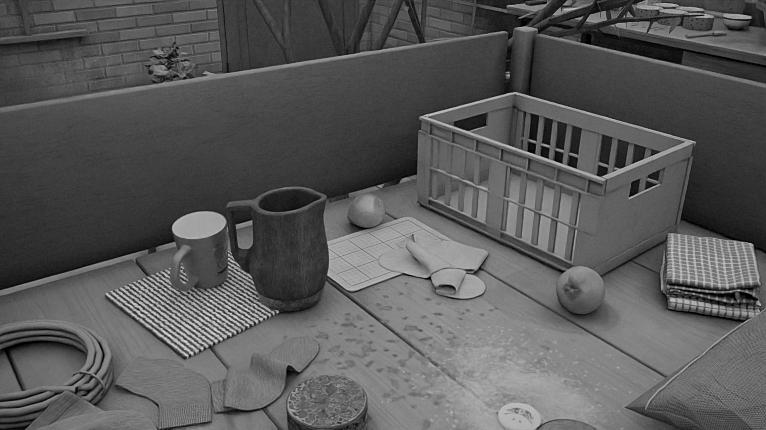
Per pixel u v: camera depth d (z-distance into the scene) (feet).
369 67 4.928
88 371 3.182
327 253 3.818
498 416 3.077
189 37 14.780
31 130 3.767
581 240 4.045
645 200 4.240
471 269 4.245
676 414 2.796
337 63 4.761
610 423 3.075
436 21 15.407
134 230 4.313
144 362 3.369
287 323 3.737
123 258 6.998
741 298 3.757
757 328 3.065
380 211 4.651
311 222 3.651
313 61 4.670
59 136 3.862
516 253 4.455
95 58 13.818
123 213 4.234
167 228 4.440
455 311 3.855
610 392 3.260
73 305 3.874
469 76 5.524
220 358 3.487
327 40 16.809
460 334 3.662
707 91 4.516
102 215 4.161
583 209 3.975
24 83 13.224
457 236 4.658
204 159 4.425
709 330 3.715
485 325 3.738
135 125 4.090
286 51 8.967
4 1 12.571
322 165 4.983
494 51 5.591
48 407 2.983
